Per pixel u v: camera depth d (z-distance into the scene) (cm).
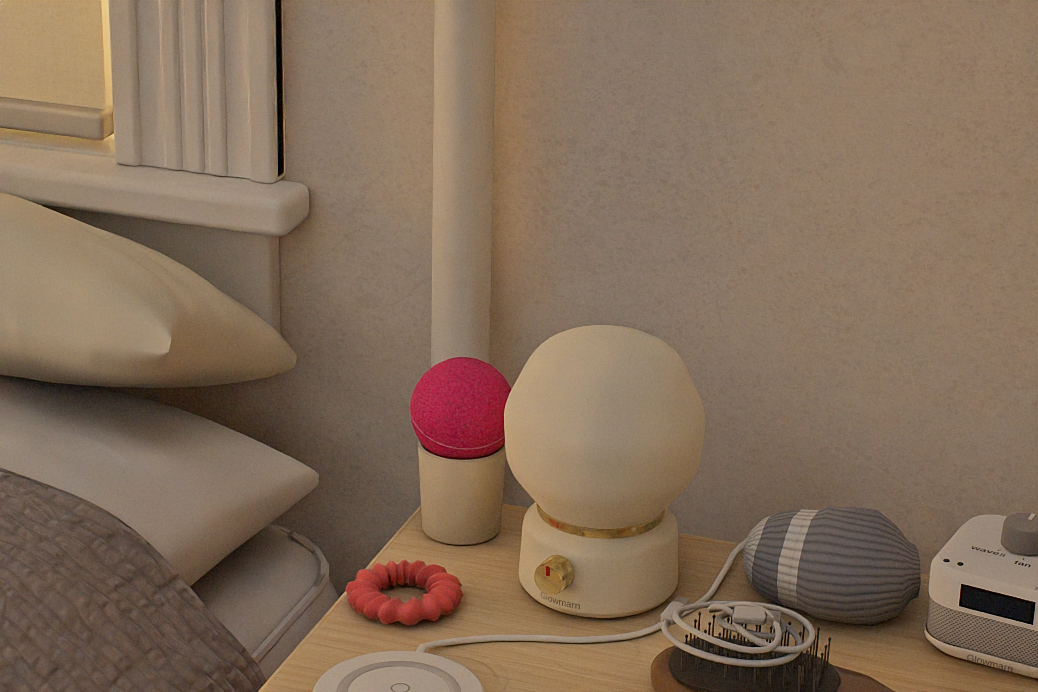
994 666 131.1
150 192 159.9
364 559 170.7
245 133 159.7
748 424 157.1
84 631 134.9
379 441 166.8
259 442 156.9
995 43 142.9
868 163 148.1
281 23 157.3
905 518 155.8
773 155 149.9
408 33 155.1
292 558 157.0
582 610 135.2
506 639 133.1
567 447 130.6
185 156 161.9
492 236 158.3
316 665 130.3
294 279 164.4
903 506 155.6
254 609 150.6
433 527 144.1
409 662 128.5
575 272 157.2
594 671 130.3
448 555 142.8
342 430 167.4
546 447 131.3
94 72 165.8
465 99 149.6
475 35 148.1
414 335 162.9
